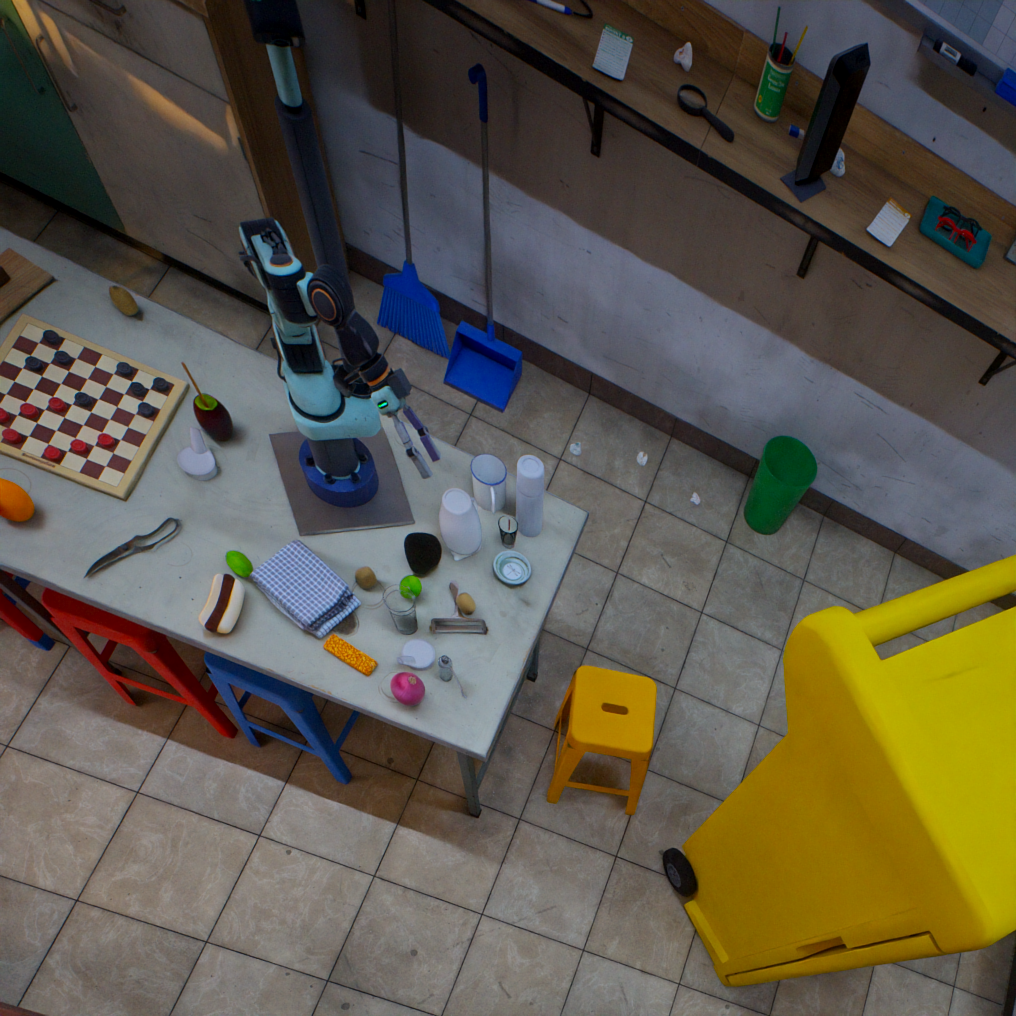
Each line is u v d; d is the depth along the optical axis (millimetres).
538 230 2016
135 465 1287
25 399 1257
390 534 1406
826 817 1214
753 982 1925
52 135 1845
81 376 1290
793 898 1479
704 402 2368
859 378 2130
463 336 2338
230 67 1589
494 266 2154
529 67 1676
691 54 1502
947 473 2337
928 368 2041
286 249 774
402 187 1933
